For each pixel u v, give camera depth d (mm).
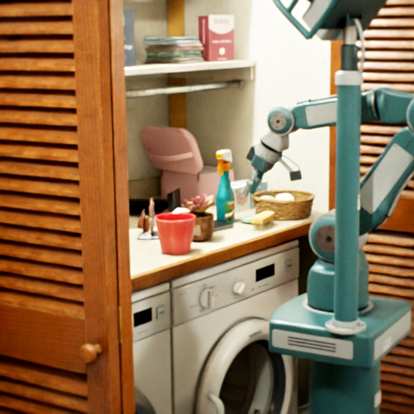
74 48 1542
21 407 1752
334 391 2230
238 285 2676
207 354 2639
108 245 1582
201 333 2594
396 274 2775
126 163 1595
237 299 2704
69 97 1578
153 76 3388
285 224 2904
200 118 3415
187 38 2997
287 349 2158
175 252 2534
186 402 2573
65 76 1580
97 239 1583
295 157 3189
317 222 2213
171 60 2960
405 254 2749
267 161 2277
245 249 2672
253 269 2751
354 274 2066
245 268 2719
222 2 3275
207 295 2564
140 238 2722
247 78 3236
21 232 1687
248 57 3244
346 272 2061
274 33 3164
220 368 2606
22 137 1639
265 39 3189
